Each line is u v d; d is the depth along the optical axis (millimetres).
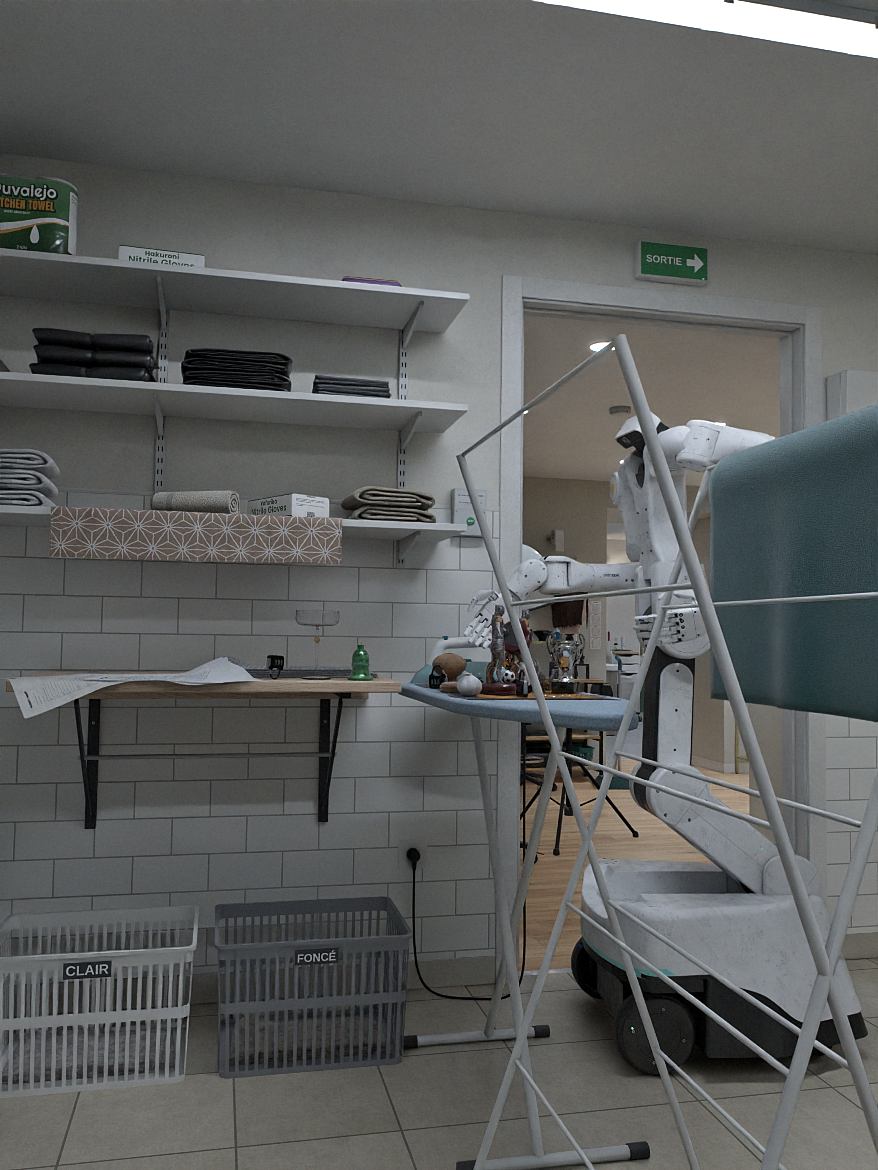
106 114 2354
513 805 2755
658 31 2003
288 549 2355
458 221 2825
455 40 2043
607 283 2920
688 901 2245
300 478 2682
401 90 2232
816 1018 891
